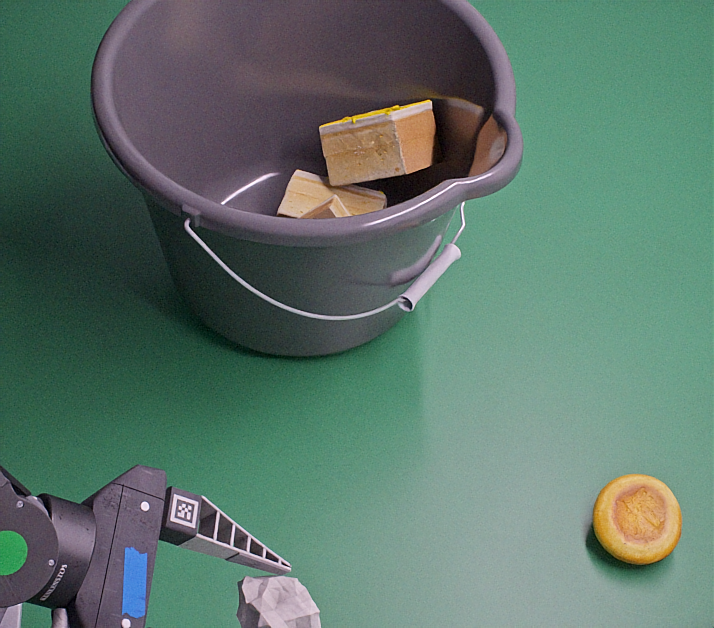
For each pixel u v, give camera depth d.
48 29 1.505
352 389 1.229
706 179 1.413
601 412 1.227
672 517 1.121
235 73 1.285
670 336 1.284
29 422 1.191
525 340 1.273
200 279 1.161
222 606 1.094
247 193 1.362
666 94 1.489
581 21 1.557
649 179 1.409
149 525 0.841
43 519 0.731
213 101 1.289
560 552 1.138
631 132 1.450
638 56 1.525
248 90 1.303
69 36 1.500
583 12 1.567
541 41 1.533
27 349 1.239
